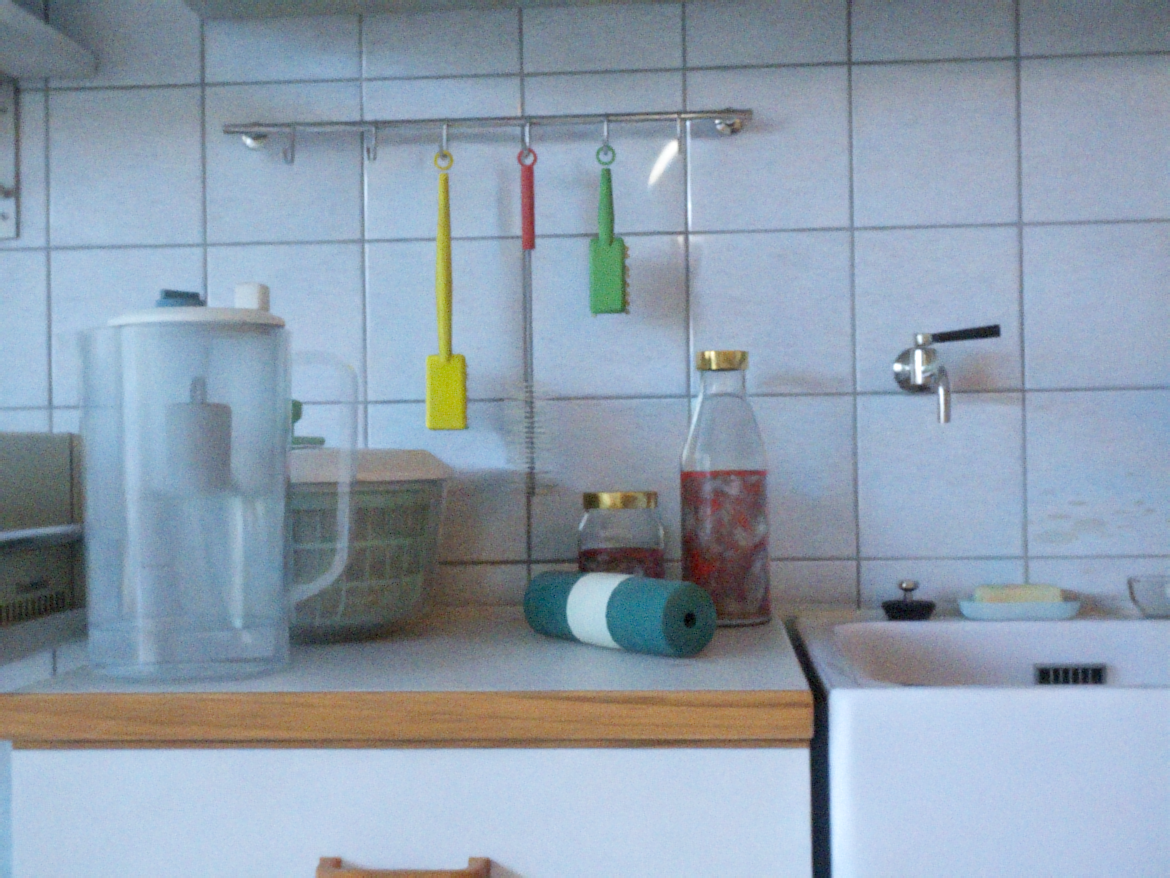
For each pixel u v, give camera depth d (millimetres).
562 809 1037
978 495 1444
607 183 1409
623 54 1471
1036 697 996
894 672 1382
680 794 1031
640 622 1167
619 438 1469
